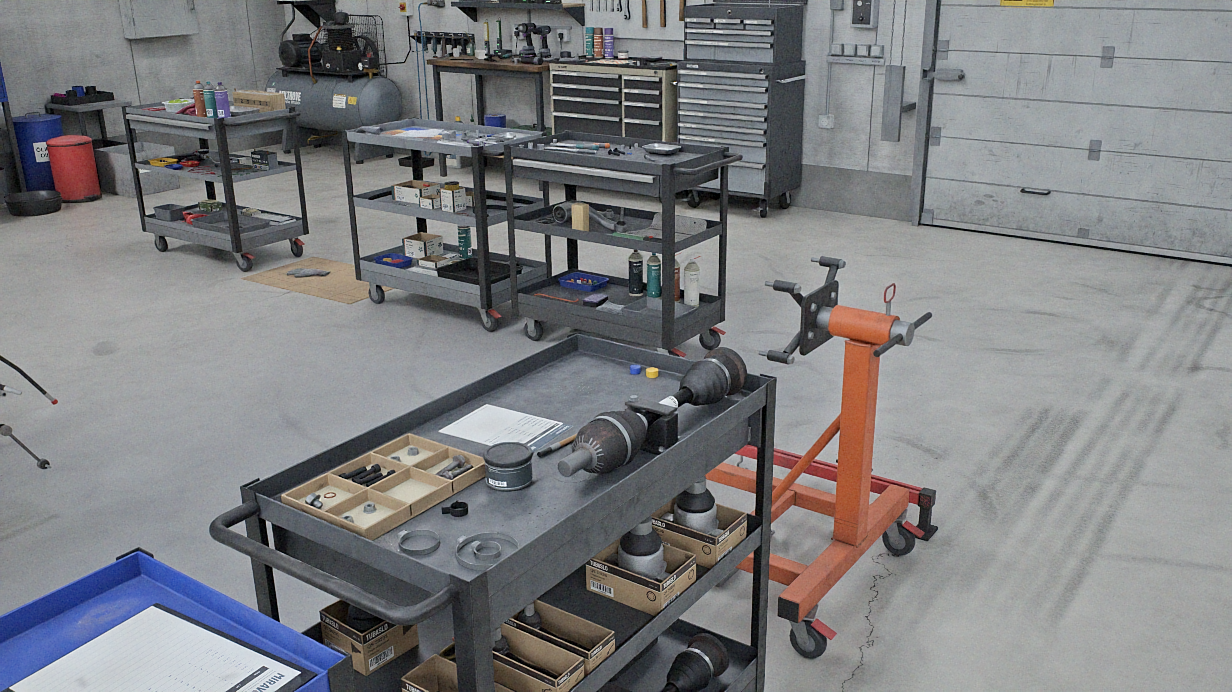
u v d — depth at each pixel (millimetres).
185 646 1457
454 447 2007
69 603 1544
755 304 5488
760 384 2215
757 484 2298
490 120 8532
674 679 2286
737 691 2343
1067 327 5104
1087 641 2832
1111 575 3122
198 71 9336
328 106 9095
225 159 5875
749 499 3575
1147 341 4914
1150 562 3184
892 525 3205
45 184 8083
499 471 1830
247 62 9710
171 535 3406
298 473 1870
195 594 1551
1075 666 2735
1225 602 2988
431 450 1979
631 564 2072
